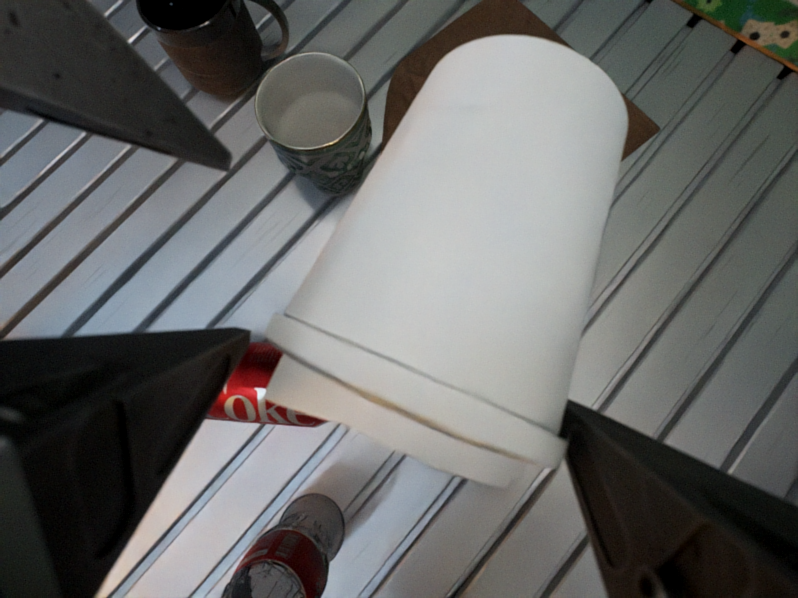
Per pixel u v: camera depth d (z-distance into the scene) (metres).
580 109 0.095
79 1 0.072
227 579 0.303
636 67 0.375
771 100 0.361
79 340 0.069
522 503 0.313
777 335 0.318
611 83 0.101
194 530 0.311
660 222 0.355
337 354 0.076
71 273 0.363
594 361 0.321
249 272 0.354
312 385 0.085
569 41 0.385
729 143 0.367
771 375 0.312
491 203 0.085
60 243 0.370
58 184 0.384
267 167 0.375
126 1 0.431
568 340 0.090
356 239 0.092
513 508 0.303
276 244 0.358
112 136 0.091
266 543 0.219
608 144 0.100
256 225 0.363
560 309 0.087
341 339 0.082
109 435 0.053
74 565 0.050
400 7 0.416
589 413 0.095
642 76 0.386
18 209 0.380
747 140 0.354
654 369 0.317
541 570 0.292
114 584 0.306
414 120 0.105
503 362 0.078
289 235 0.359
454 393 0.072
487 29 0.392
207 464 0.321
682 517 0.059
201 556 0.307
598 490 0.081
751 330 0.320
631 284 0.333
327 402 0.082
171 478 0.321
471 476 0.080
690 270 0.332
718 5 0.367
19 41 0.068
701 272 0.343
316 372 0.086
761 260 0.331
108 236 0.380
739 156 0.351
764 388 0.310
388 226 0.089
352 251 0.091
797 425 0.303
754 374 0.313
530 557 0.295
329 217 0.361
